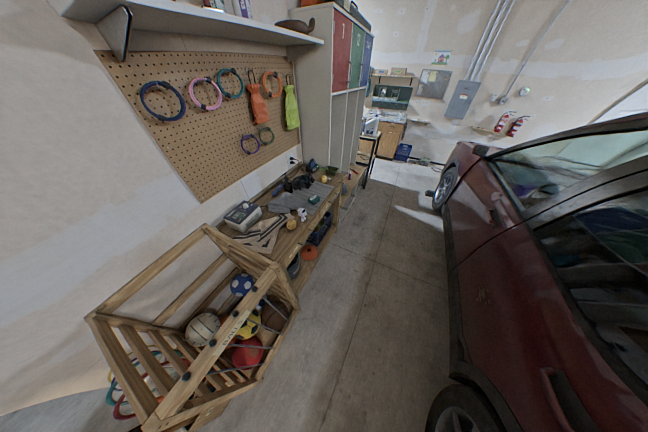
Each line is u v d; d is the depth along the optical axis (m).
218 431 0.857
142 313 0.693
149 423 0.333
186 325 0.929
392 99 3.038
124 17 0.287
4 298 0.360
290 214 1.037
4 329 0.373
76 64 0.347
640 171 0.481
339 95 1.349
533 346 0.508
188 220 0.778
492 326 0.714
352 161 2.495
